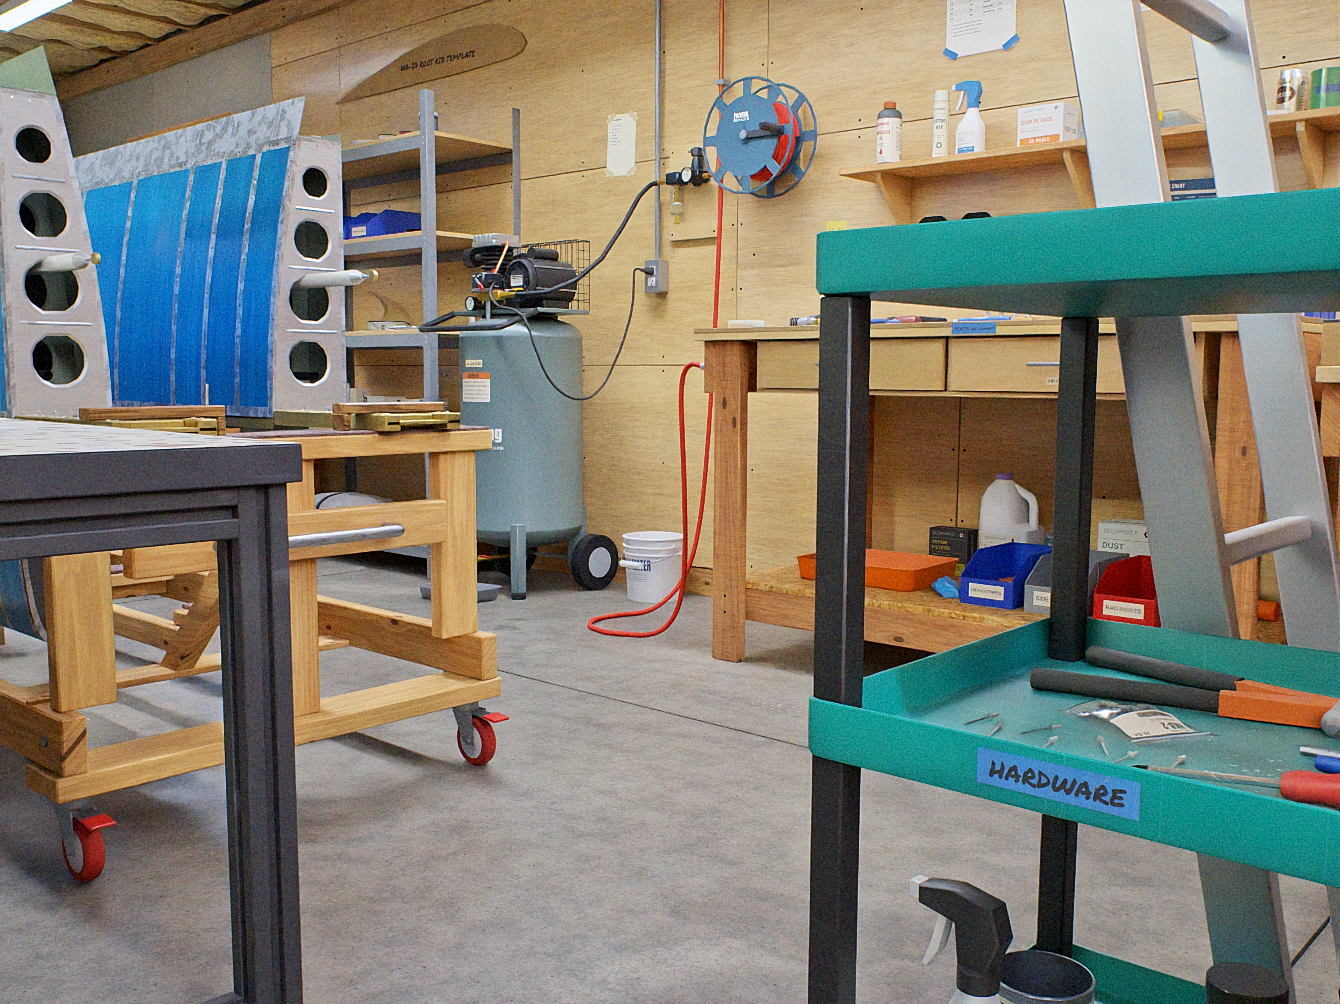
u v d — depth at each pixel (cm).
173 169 277.8
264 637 106.8
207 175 266.5
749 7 401.0
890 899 183.6
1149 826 74.9
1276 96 292.1
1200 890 187.1
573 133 459.3
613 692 302.3
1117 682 105.6
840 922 92.0
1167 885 188.9
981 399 357.0
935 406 367.1
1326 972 161.3
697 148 411.6
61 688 185.5
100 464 93.7
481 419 425.8
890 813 219.7
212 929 172.4
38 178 208.2
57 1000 152.5
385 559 515.5
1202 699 101.7
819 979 93.4
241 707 105.6
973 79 350.8
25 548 91.3
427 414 231.7
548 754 252.8
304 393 249.6
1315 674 108.4
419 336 458.4
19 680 310.5
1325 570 144.9
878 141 357.4
